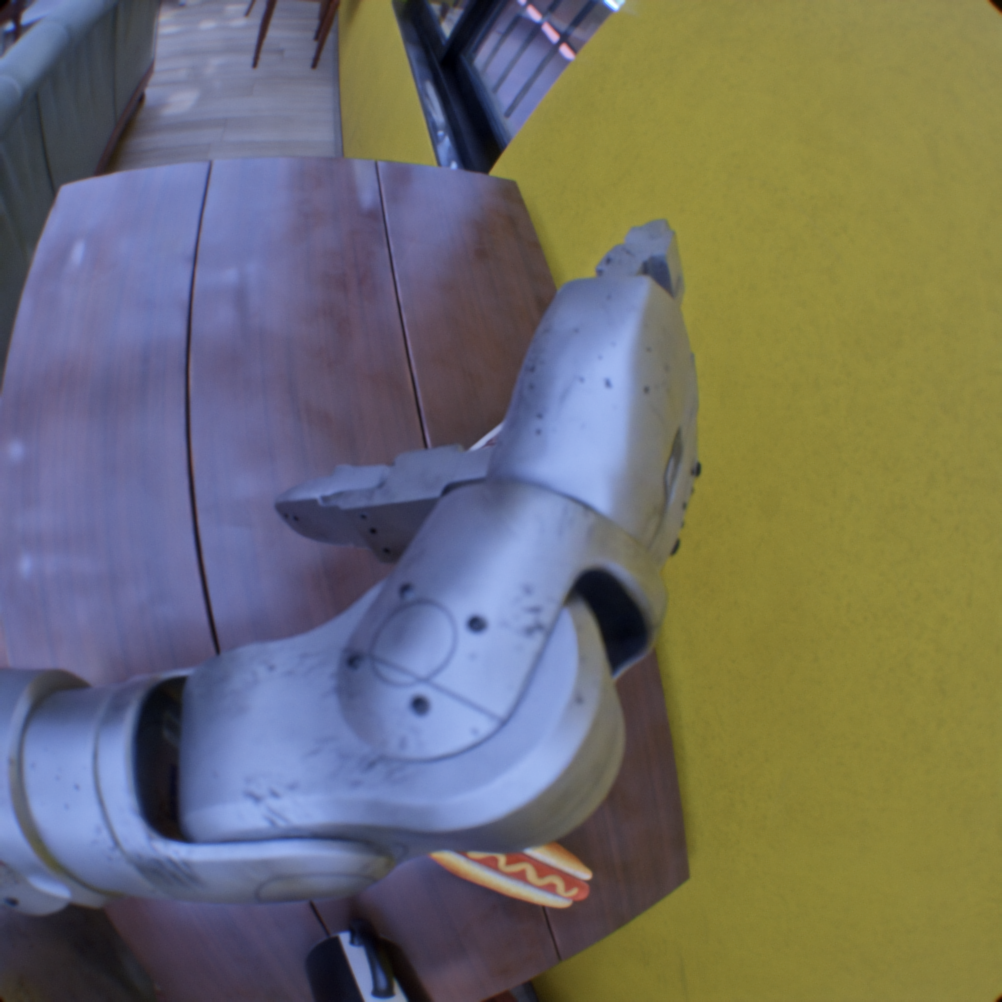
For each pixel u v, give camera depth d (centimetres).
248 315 31.2
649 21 27.9
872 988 15.8
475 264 41.9
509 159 53.4
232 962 18.5
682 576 41.6
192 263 29.6
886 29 10.8
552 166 46.7
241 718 7.5
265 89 134.7
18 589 19.4
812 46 16.9
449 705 6.6
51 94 36.2
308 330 33.2
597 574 10.9
